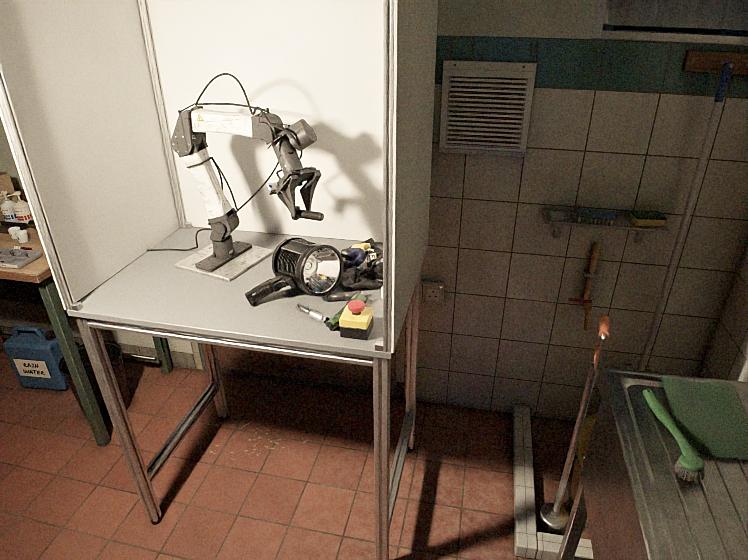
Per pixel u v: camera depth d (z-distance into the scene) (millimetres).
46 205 1259
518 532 1713
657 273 1856
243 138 1658
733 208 1691
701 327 1919
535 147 1738
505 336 2118
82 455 2081
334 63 1486
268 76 1544
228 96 1601
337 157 1622
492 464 2049
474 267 1998
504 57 1624
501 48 1613
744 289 1723
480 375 2238
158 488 1943
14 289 2562
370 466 2045
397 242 1081
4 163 2230
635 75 1568
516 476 1922
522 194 1823
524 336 2099
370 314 1239
